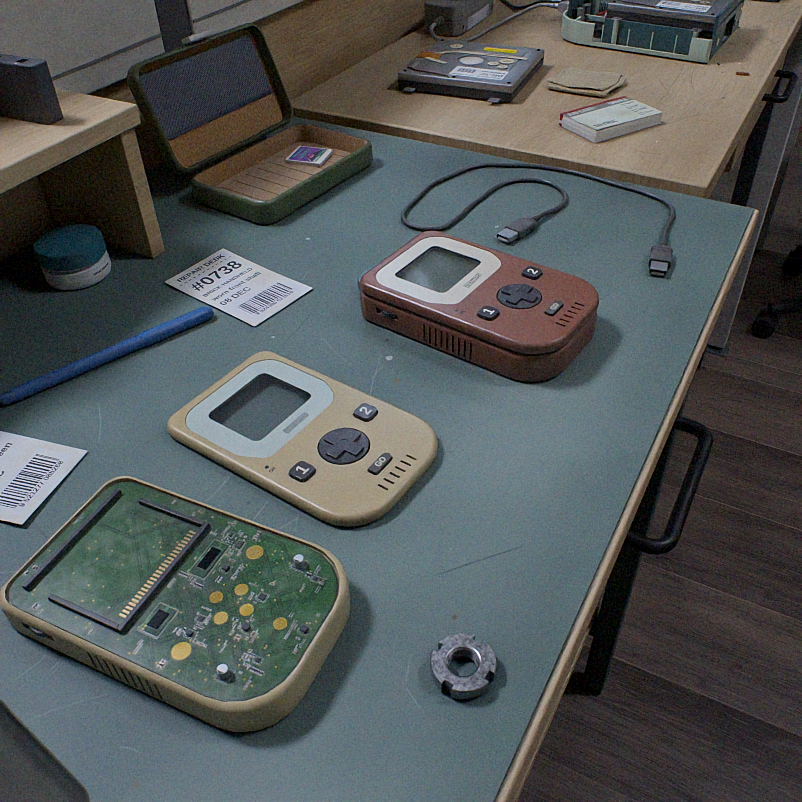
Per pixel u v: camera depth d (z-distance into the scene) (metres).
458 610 0.357
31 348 0.516
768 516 1.371
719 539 1.336
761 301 1.876
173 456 0.436
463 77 0.861
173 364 0.499
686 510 0.494
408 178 0.696
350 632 0.349
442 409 0.461
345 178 0.690
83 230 0.575
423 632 0.348
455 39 1.035
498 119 0.822
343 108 0.855
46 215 0.626
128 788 0.299
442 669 0.325
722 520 1.367
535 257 0.589
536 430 0.446
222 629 0.329
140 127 0.723
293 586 0.345
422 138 0.807
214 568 0.353
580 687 1.137
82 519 0.377
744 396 1.615
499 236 0.606
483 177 0.694
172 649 0.322
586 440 0.439
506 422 0.451
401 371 0.489
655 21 0.953
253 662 0.317
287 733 0.314
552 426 0.448
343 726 0.316
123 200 0.574
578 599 0.360
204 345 0.514
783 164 1.878
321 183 0.665
